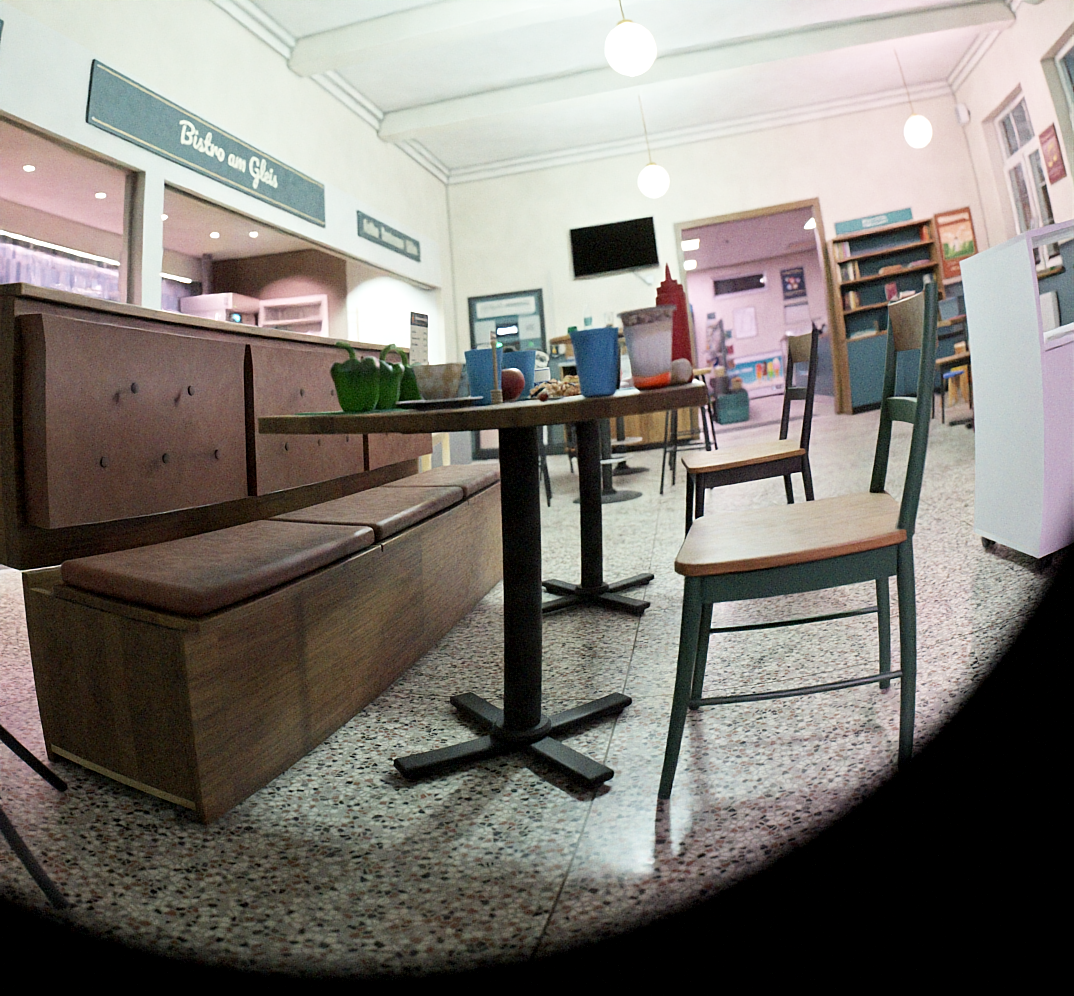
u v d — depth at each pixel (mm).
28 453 1140
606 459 4076
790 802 603
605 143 7819
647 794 773
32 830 673
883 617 894
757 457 1816
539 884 581
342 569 1322
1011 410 1228
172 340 1534
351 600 1386
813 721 831
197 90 4238
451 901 568
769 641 1294
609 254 7455
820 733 777
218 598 971
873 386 5525
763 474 1800
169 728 866
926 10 4752
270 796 906
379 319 8045
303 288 8565
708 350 9739
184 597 936
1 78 2844
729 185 7141
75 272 6970
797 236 10596
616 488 4353
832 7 4860
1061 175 3832
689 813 676
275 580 1119
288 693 1095
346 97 6217
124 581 989
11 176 5669
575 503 3997
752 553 857
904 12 4826
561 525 3381
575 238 7667
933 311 788
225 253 8791
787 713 902
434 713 1274
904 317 1011
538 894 556
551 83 6200
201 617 936
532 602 1142
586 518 2073
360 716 1281
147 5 3896
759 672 1136
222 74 4521
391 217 6800
